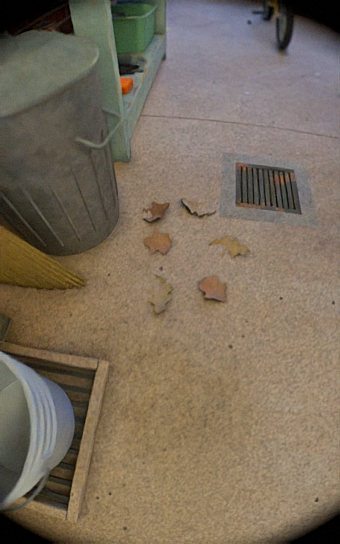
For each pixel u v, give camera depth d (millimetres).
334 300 610
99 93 430
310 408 498
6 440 447
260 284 631
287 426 484
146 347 561
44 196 465
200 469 452
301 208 746
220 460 459
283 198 765
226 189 780
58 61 338
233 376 532
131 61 907
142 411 501
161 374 535
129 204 753
